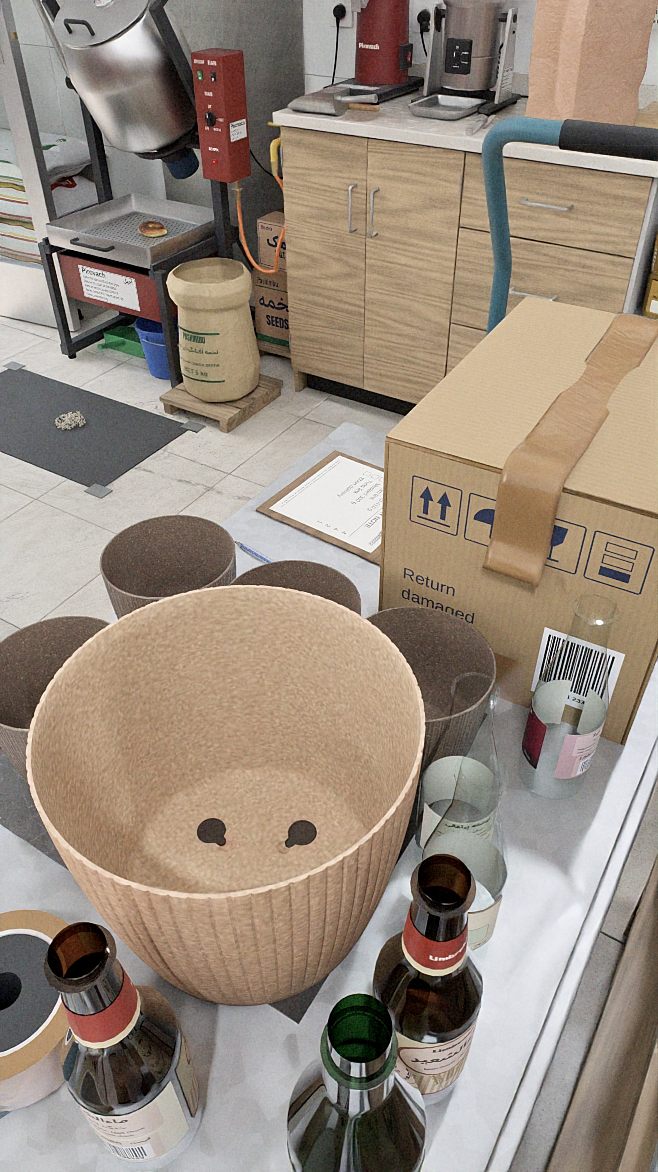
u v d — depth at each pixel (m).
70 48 2.378
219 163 2.500
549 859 0.642
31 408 2.783
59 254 2.814
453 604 0.729
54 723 0.522
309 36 2.686
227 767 0.683
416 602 0.752
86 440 2.622
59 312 2.942
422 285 2.358
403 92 2.426
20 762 0.641
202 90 2.390
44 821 0.440
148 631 0.582
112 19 2.341
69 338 3.022
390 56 2.365
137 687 0.600
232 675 0.637
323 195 2.364
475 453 0.640
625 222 1.975
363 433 1.140
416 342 2.477
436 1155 0.492
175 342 2.742
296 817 0.657
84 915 0.608
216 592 0.587
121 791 0.613
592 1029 1.273
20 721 0.711
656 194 1.937
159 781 0.649
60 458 2.540
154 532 0.813
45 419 2.726
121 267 2.704
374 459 1.088
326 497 1.013
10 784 0.694
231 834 0.646
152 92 2.451
